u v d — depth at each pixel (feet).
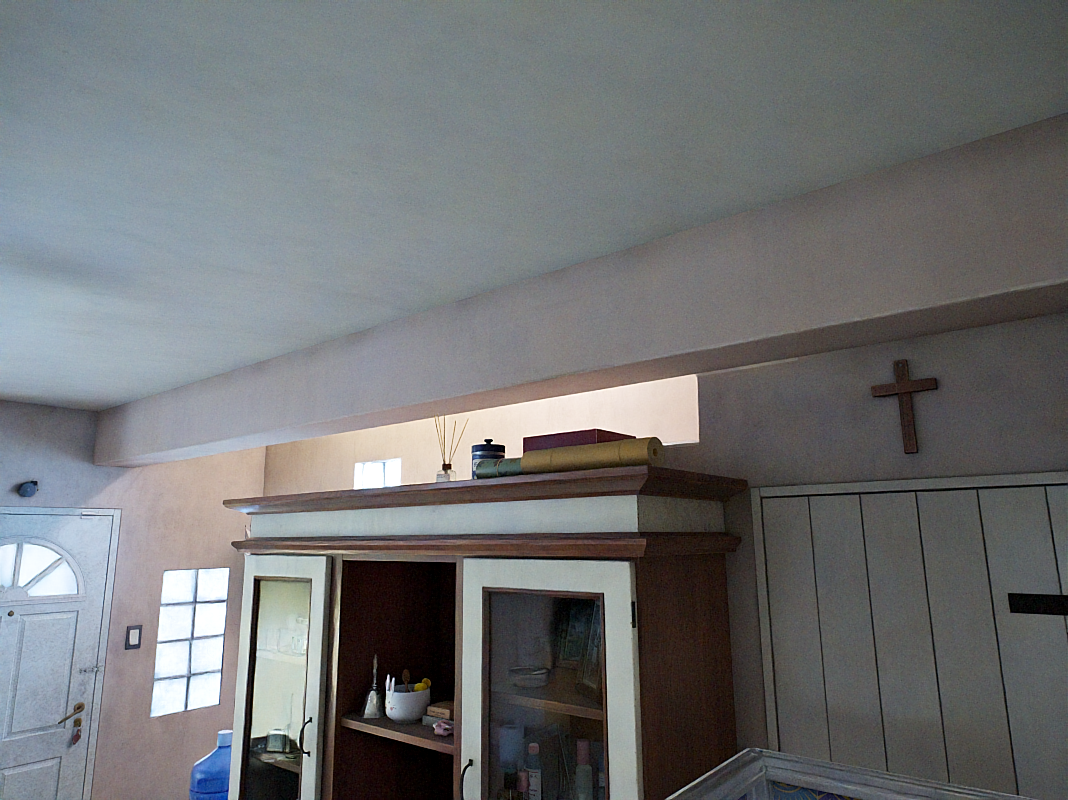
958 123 3.936
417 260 5.800
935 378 4.677
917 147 4.176
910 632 4.557
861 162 4.339
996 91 3.654
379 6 3.031
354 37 3.217
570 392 6.470
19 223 5.059
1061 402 4.263
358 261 5.809
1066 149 3.816
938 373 4.712
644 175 4.470
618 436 5.753
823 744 4.787
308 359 8.320
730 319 4.932
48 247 5.476
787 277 4.713
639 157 4.257
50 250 5.532
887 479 4.817
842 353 5.130
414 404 6.995
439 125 3.908
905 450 4.728
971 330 4.626
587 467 4.683
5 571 11.104
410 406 7.079
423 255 5.699
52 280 6.166
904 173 4.334
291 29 3.163
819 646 4.896
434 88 3.587
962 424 4.578
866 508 4.835
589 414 9.593
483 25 3.149
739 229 4.991
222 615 13.679
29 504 11.414
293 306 6.912
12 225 5.090
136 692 12.285
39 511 11.499
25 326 7.471
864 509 4.843
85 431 12.194
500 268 5.989
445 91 3.612
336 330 7.719
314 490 13.465
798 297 4.644
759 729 5.109
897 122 3.921
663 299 5.308
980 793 2.765
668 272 5.315
